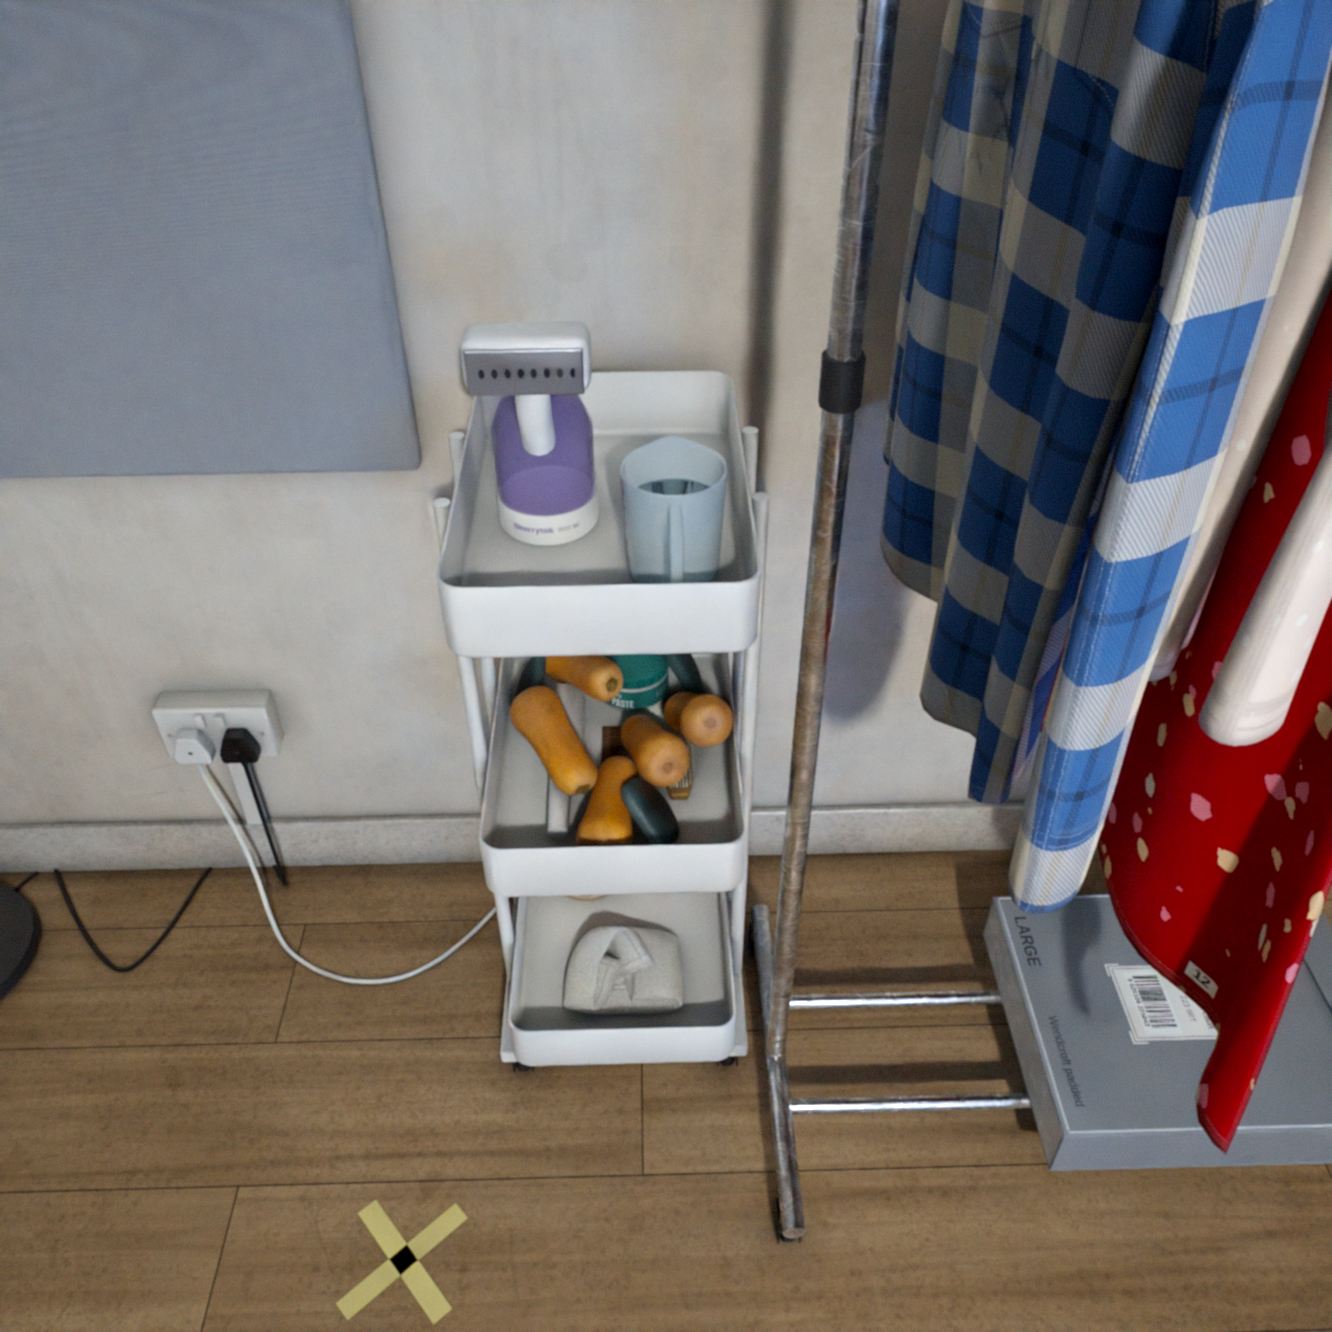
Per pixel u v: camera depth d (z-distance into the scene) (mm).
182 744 1520
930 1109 1364
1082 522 695
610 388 1245
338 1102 1467
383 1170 1400
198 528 1384
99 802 1678
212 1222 1354
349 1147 1422
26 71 1037
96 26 1016
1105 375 643
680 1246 1331
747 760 1250
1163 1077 1299
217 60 1035
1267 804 912
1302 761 867
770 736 1626
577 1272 1310
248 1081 1490
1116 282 615
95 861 1738
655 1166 1402
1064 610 820
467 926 1672
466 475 1115
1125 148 582
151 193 1107
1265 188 506
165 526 1381
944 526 1043
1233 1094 936
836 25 1057
